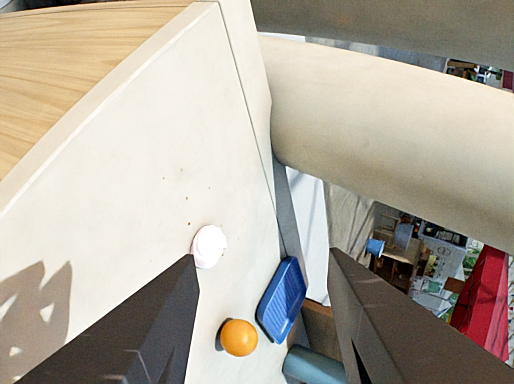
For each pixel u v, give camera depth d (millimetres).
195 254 395
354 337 63
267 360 722
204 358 493
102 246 293
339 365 789
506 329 5943
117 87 269
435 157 371
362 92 413
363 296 61
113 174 285
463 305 8209
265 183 511
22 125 281
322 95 434
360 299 60
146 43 305
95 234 284
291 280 694
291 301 729
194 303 79
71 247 266
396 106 392
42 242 242
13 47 414
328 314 775
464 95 371
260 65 423
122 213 304
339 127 425
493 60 585
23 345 242
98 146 266
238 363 599
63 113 276
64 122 256
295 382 985
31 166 232
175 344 67
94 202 276
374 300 59
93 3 436
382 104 400
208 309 468
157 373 57
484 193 350
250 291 562
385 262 8087
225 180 425
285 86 458
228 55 368
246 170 459
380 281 64
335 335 841
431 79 397
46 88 312
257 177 487
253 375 678
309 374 790
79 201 263
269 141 489
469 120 356
